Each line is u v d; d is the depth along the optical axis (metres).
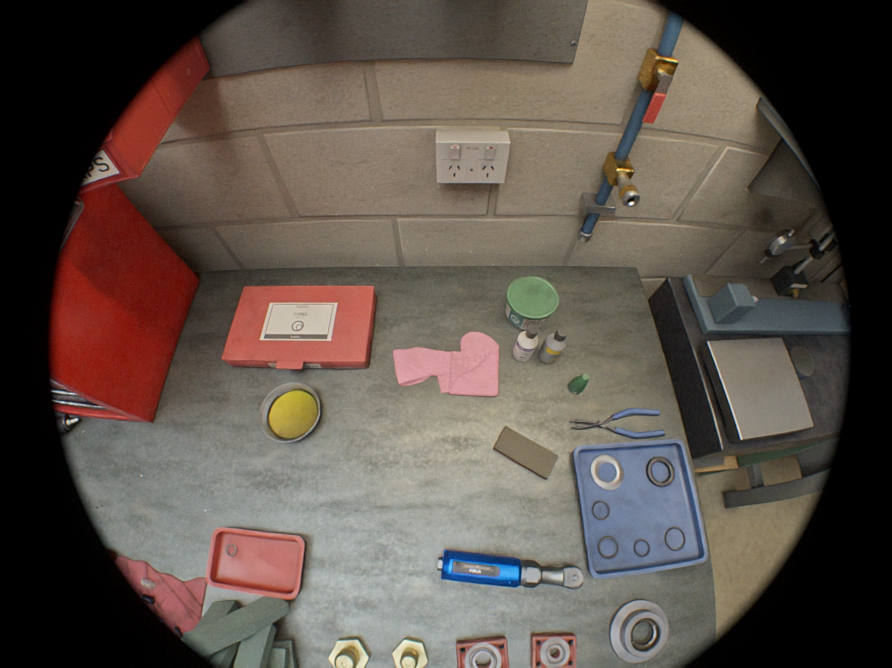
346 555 0.519
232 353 0.629
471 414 0.623
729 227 0.716
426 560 0.518
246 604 0.479
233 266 0.824
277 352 0.631
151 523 0.523
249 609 0.440
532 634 0.465
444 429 0.611
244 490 0.558
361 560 0.516
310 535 0.530
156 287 0.617
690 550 0.516
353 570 0.509
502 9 0.376
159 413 0.613
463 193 0.651
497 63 0.444
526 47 0.418
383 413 0.622
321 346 0.638
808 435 0.599
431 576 0.508
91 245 0.457
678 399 0.732
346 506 0.552
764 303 0.716
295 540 0.522
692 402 0.685
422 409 0.626
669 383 0.652
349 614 0.480
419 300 0.732
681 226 0.719
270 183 0.616
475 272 0.767
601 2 0.361
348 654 0.429
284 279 0.754
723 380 0.613
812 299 0.724
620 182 0.535
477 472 0.579
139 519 0.524
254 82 0.448
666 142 0.543
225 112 0.484
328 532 0.533
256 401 0.629
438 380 0.650
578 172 0.607
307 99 0.480
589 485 0.567
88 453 0.569
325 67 0.440
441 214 0.697
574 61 0.437
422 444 0.599
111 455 0.571
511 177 0.619
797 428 0.567
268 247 0.772
